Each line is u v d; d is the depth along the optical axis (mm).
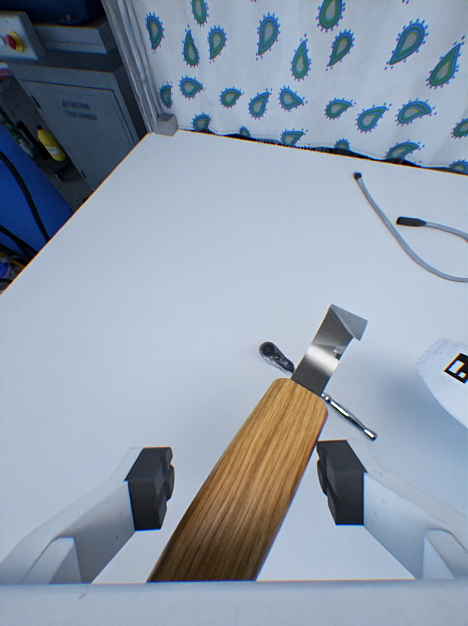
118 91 1087
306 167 554
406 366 348
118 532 70
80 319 424
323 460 81
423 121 476
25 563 51
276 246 462
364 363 355
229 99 570
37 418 356
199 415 341
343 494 71
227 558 64
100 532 65
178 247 479
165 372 372
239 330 392
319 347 111
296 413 90
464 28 369
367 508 69
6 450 341
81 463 326
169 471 88
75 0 958
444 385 187
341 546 270
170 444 328
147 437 334
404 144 519
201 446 324
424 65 407
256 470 78
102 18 1036
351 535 274
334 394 339
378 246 443
